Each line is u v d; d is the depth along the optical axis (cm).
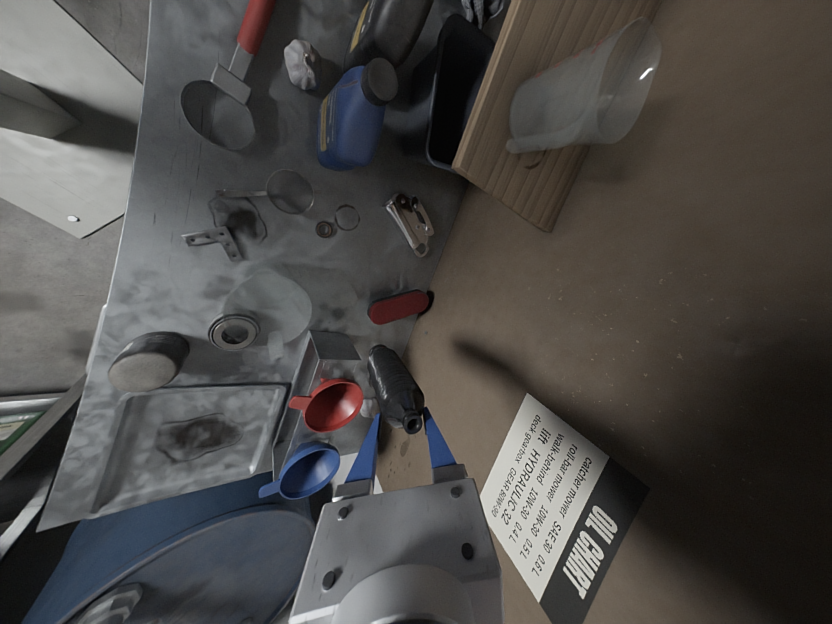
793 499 25.8
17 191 89.3
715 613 28.0
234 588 77.3
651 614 30.9
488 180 36.2
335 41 45.5
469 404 54.7
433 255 71.1
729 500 28.0
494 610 13.5
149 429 50.0
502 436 47.5
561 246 45.9
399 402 25.3
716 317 30.6
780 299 27.9
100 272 103.3
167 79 37.7
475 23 55.1
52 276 98.5
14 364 102.0
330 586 13.2
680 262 33.7
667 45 40.4
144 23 91.2
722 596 27.8
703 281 31.9
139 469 51.5
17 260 94.3
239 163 44.0
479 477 49.6
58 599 61.0
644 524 32.0
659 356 33.4
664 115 38.5
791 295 27.5
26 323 99.7
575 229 44.6
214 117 40.9
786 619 25.6
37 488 101.4
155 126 38.4
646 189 38.1
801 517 25.4
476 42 45.1
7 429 86.8
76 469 47.3
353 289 62.0
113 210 98.8
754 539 26.9
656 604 30.7
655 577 30.9
